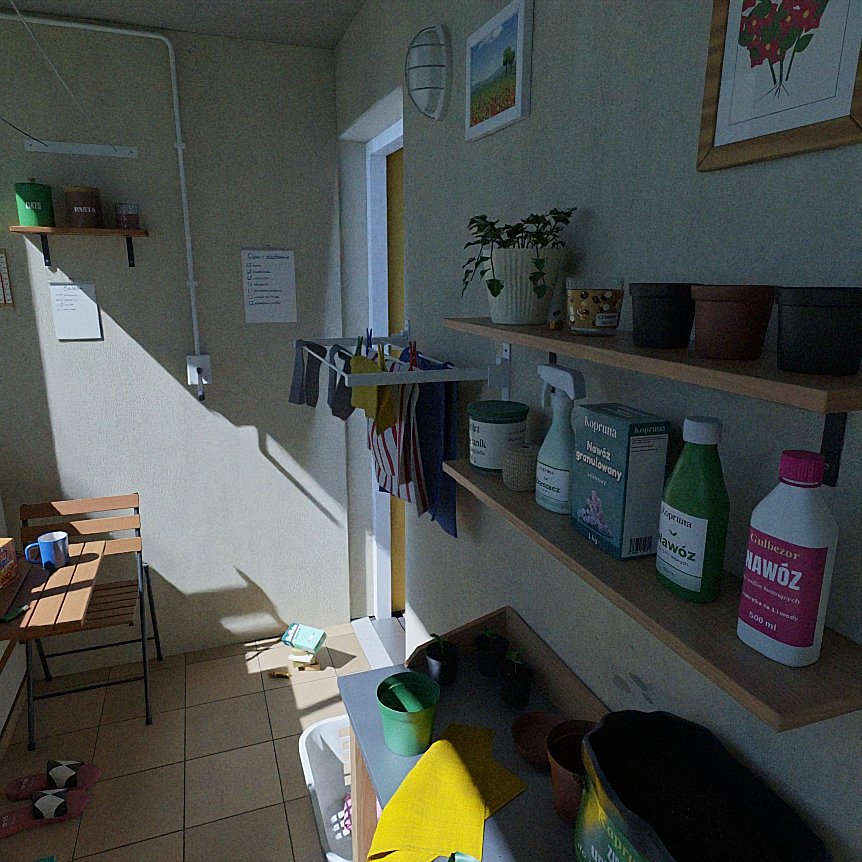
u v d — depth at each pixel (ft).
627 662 3.431
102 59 7.655
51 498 8.523
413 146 5.914
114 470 8.703
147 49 7.780
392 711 3.563
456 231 5.132
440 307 5.587
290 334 9.074
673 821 2.539
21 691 8.397
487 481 3.826
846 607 2.228
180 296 8.494
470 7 4.597
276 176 8.559
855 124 2.011
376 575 10.271
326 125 8.626
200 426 8.946
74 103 7.659
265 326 8.937
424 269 5.890
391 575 10.562
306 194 8.733
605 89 3.238
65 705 8.456
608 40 3.190
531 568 4.371
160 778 7.250
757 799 2.513
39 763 7.484
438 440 5.038
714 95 2.513
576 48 3.443
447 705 4.089
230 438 9.119
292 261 8.853
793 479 1.983
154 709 8.369
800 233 2.280
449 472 4.123
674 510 2.454
